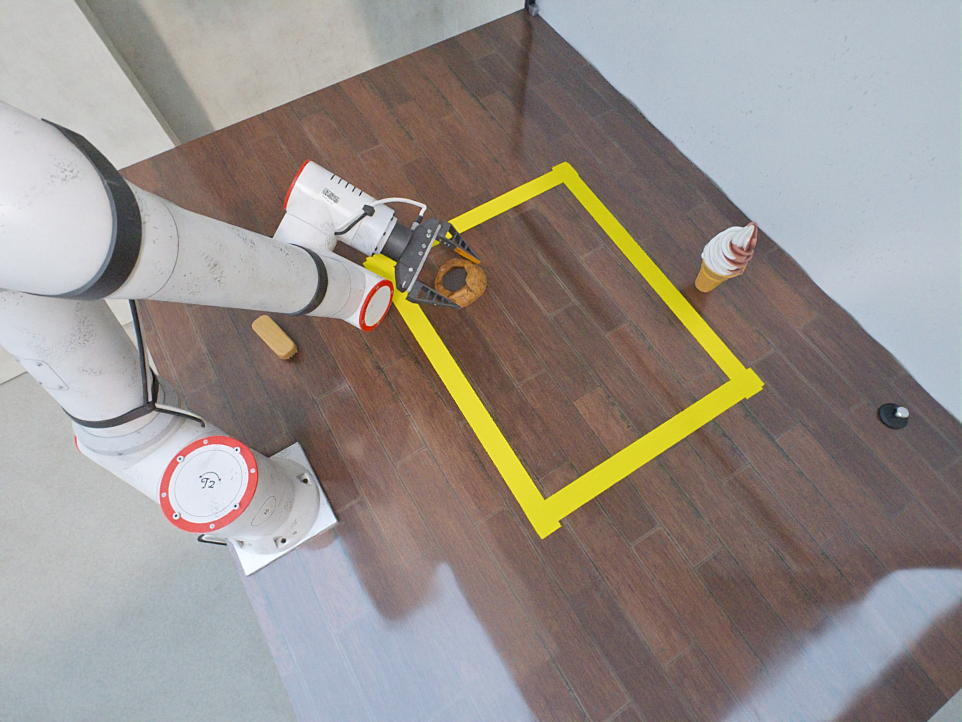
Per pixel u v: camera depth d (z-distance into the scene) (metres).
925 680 0.724
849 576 0.778
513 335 0.937
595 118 1.158
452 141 1.126
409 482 0.828
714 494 0.825
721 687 0.718
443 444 0.854
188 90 1.602
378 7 1.725
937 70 0.672
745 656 0.734
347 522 0.803
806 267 0.994
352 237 0.721
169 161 1.096
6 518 1.580
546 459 0.845
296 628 0.743
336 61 1.795
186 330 0.935
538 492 0.824
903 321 0.878
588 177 1.089
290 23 1.611
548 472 0.837
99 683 1.408
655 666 0.728
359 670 0.722
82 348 0.480
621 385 0.899
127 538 1.560
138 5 1.363
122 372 0.535
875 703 0.712
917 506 0.820
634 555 0.787
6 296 0.407
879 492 0.829
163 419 0.615
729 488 0.829
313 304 0.560
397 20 1.800
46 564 1.528
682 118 1.076
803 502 0.821
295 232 0.688
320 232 0.698
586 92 1.192
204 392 0.887
